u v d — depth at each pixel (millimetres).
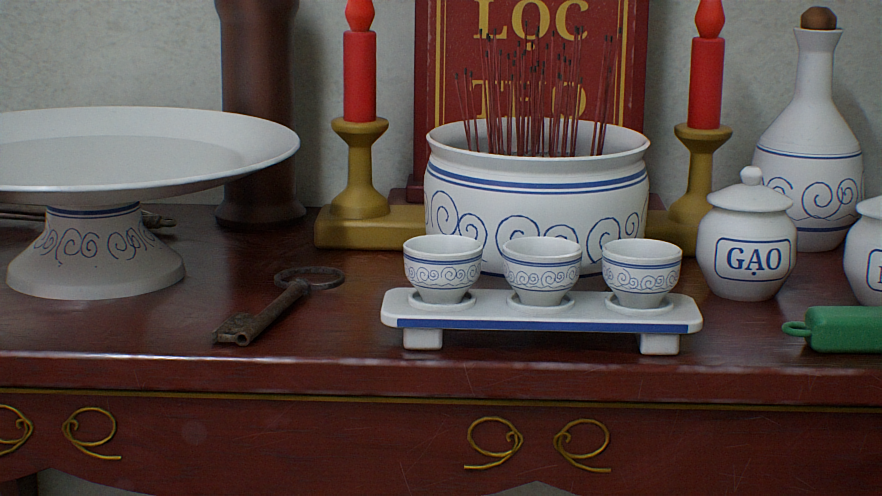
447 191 898
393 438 840
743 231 914
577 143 992
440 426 837
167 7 1135
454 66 1088
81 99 1156
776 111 1144
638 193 903
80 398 839
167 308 901
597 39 1080
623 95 1090
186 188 862
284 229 1096
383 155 1161
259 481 849
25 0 1136
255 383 820
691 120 1029
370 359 817
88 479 852
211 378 820
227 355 819
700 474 841
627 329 819
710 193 944
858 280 912
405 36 1136
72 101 1156
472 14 1078
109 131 1053
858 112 1143
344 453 843
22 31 1143
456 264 820
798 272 1002
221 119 1052
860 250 907
